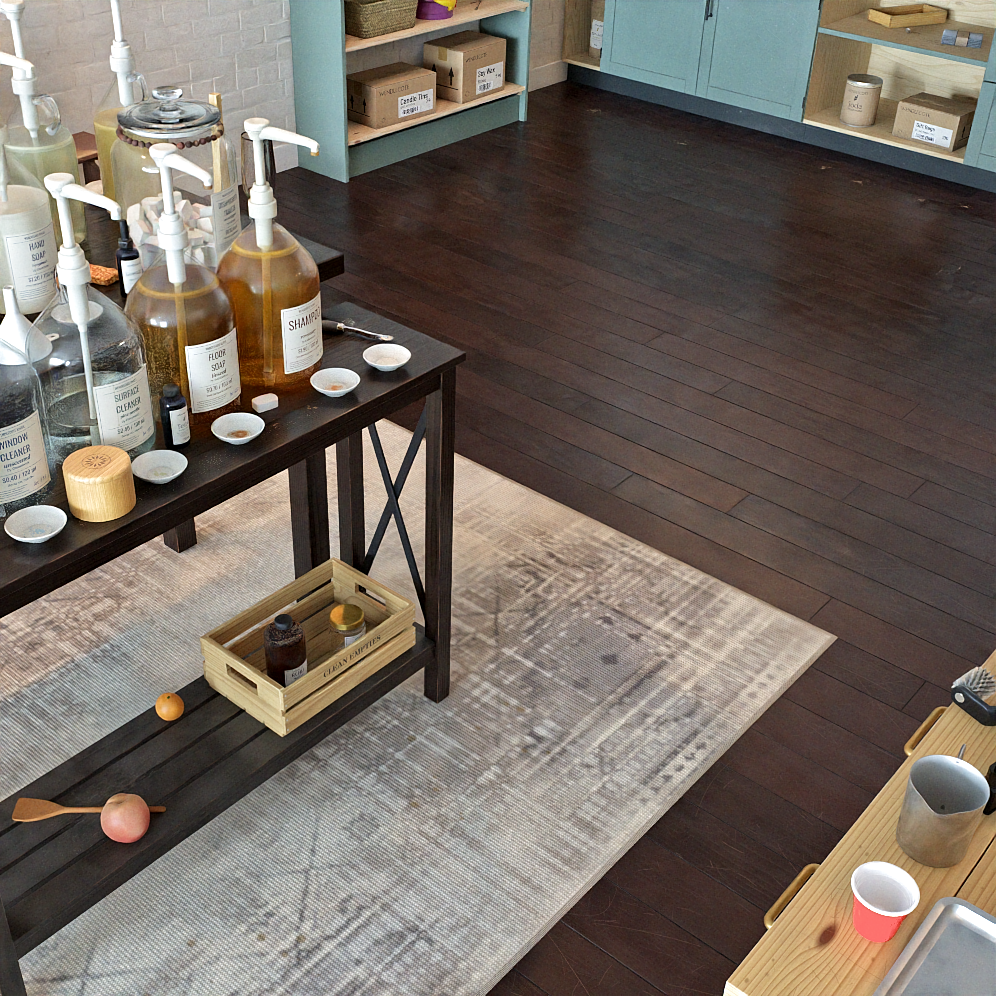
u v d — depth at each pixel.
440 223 4.814
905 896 1.168
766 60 5.642
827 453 3.524
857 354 4.029
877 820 1.291
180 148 2.072
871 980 1.135
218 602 2.887
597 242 4.712
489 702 2.645
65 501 1.799
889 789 1.327
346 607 2.447
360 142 5.500
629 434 3.573
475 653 2.772
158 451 1.878
